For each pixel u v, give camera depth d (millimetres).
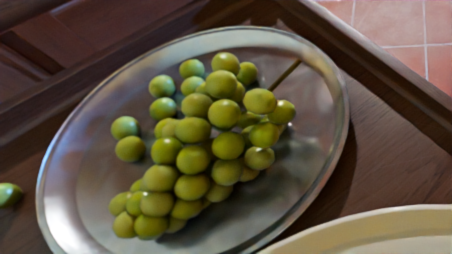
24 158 287
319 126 295
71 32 1171
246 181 270
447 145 288
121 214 226
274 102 235
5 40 1092
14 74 1154
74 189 267
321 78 323
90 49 1238
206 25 366
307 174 272
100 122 300
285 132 292
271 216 255
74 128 286
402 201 264
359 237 139
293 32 360
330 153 277
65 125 285
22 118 298
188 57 338
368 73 330
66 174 270
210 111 226
